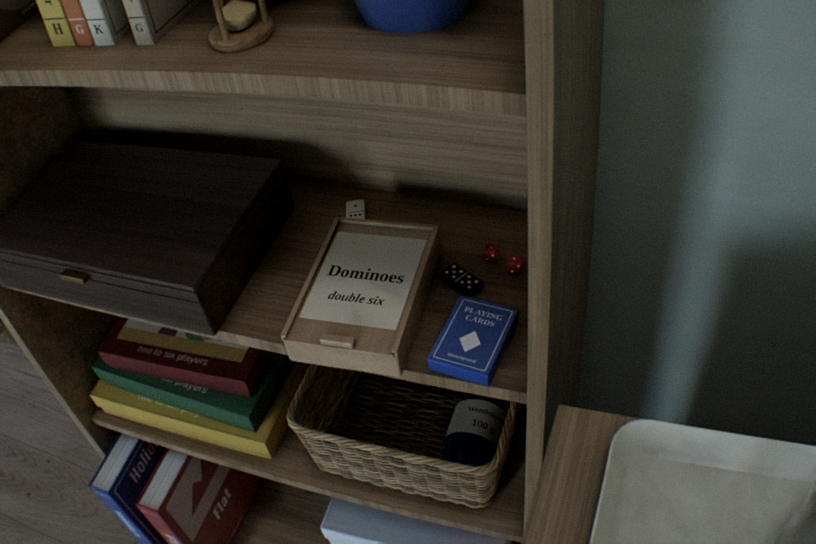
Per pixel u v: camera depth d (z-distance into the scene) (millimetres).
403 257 842
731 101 759
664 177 861
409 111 882
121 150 991
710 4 690
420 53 555
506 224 920
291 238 943
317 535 1384
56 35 651
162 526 1173
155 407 1139
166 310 836
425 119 883
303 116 938
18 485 1609
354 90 545
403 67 543
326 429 1147
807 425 1088
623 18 736
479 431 1016
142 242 846
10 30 709
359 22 603
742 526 563
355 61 557
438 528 1247
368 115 905
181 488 1186
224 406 1070
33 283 907
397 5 554
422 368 781
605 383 1170
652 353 1085
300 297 811
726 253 909
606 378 1160
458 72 530
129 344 1115
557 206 562
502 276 860
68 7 621
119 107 1029
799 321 945
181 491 1187
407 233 869
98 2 608
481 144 884
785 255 878
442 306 838
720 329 1005
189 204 885
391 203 969
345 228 887
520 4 600
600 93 788
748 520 566
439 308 836
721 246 904
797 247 862
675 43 735
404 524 1259
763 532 556
